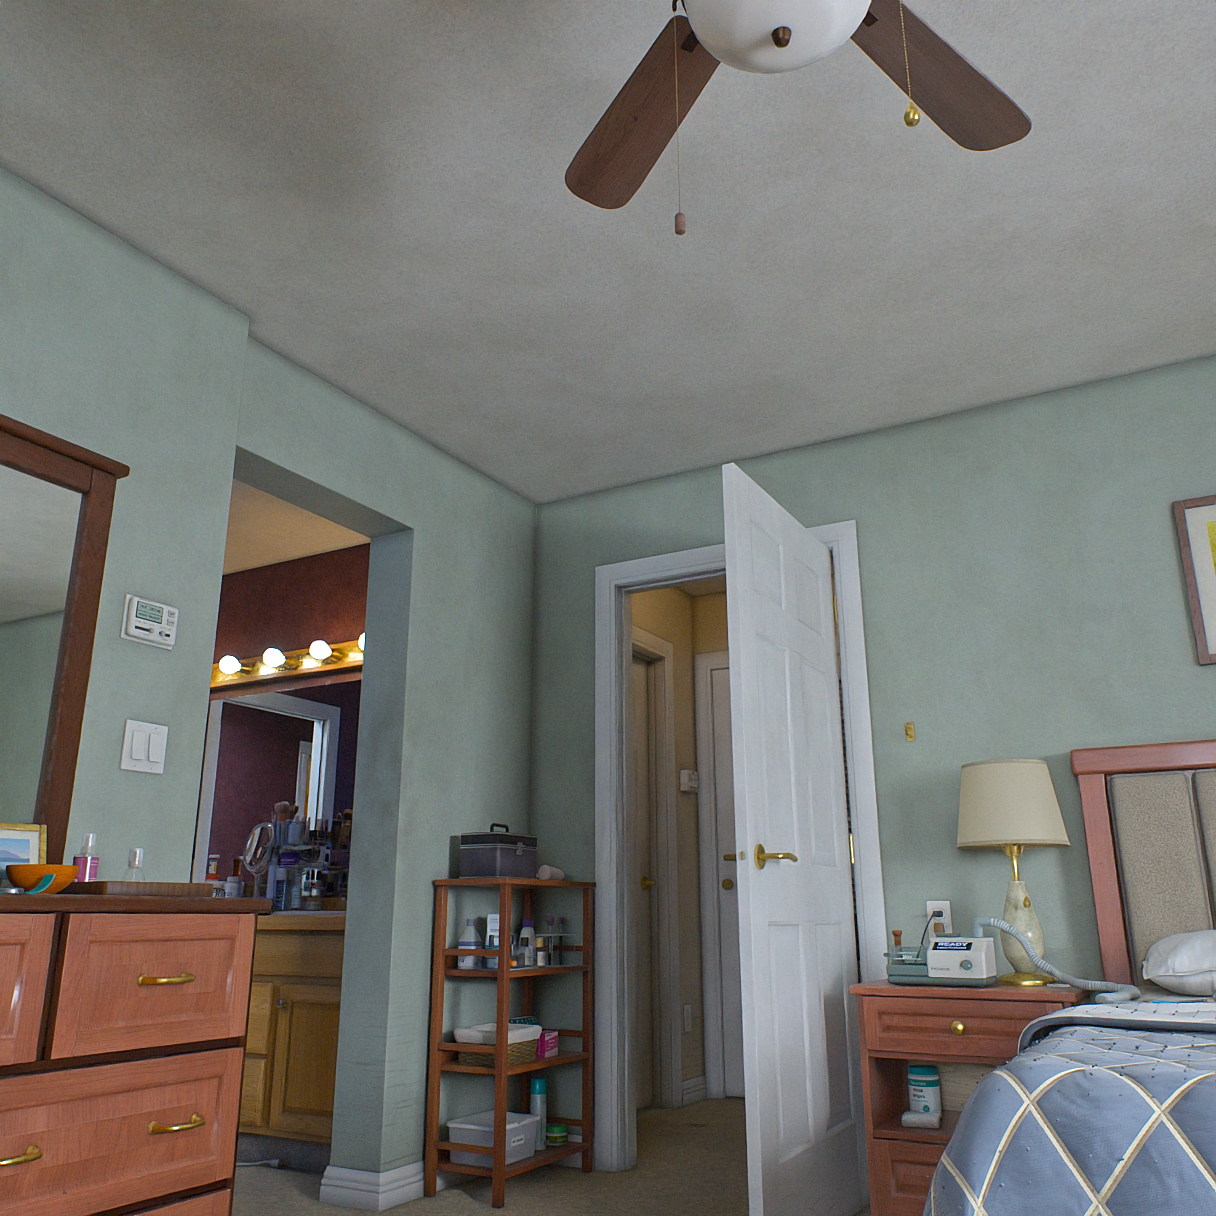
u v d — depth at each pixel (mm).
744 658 2828
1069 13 1999
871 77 2151
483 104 2221
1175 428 3223
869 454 3703
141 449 2625
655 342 3143
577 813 3929
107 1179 1764
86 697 2398
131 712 2494
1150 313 2995
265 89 2180
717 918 5134
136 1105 1829
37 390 2401
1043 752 3181
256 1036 3678
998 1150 1125
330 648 4616
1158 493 3201
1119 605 3177
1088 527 3277
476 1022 3568
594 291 2886
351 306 2956
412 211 2558
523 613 4186
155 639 2552
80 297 2535
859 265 2772
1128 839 2903
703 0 1419
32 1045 1684
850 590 3599
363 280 2835
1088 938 3000
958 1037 2697
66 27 2027
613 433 3735
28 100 2208
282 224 2605
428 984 3385
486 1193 3236
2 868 1975
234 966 2045
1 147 2343
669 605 5391
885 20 1638
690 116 2255
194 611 2695
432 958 3420
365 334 3098
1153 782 2914
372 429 3538
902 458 3639
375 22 2017
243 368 2962
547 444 3822
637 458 3939
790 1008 2767
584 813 3914
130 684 2502
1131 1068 1170
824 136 2313
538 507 4382
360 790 3485
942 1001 2732
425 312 2985
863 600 3581
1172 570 3129
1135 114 2251
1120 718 3100
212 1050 1984
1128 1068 1170
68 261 2520
